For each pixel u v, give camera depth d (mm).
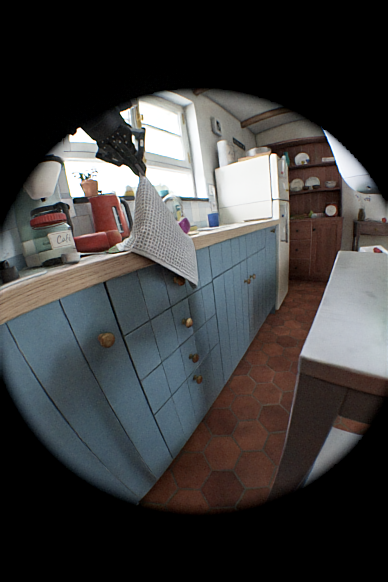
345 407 115
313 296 2109
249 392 1067
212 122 1563
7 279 263
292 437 158
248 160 1461
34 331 286
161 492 641
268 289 1544
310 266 2481
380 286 201
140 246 389
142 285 473
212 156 1655
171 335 588
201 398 796
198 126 1430
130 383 472
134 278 451
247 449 773
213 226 1289
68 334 336
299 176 2422
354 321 148
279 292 1802
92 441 387
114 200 718
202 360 773
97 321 384
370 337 125
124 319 440
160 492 641
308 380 126
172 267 441
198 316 705
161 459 607
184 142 1472
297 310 1869
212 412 982
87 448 376
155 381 549
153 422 558
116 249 442
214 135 1642
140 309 476
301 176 2408
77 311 347
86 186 818
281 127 2265
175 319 596
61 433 326
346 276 248
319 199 2404
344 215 2323
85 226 836
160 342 550
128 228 794
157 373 553
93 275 327
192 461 757
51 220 368
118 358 436
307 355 123
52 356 314
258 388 1083
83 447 367
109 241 601
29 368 281
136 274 455
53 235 374
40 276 277
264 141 2481
